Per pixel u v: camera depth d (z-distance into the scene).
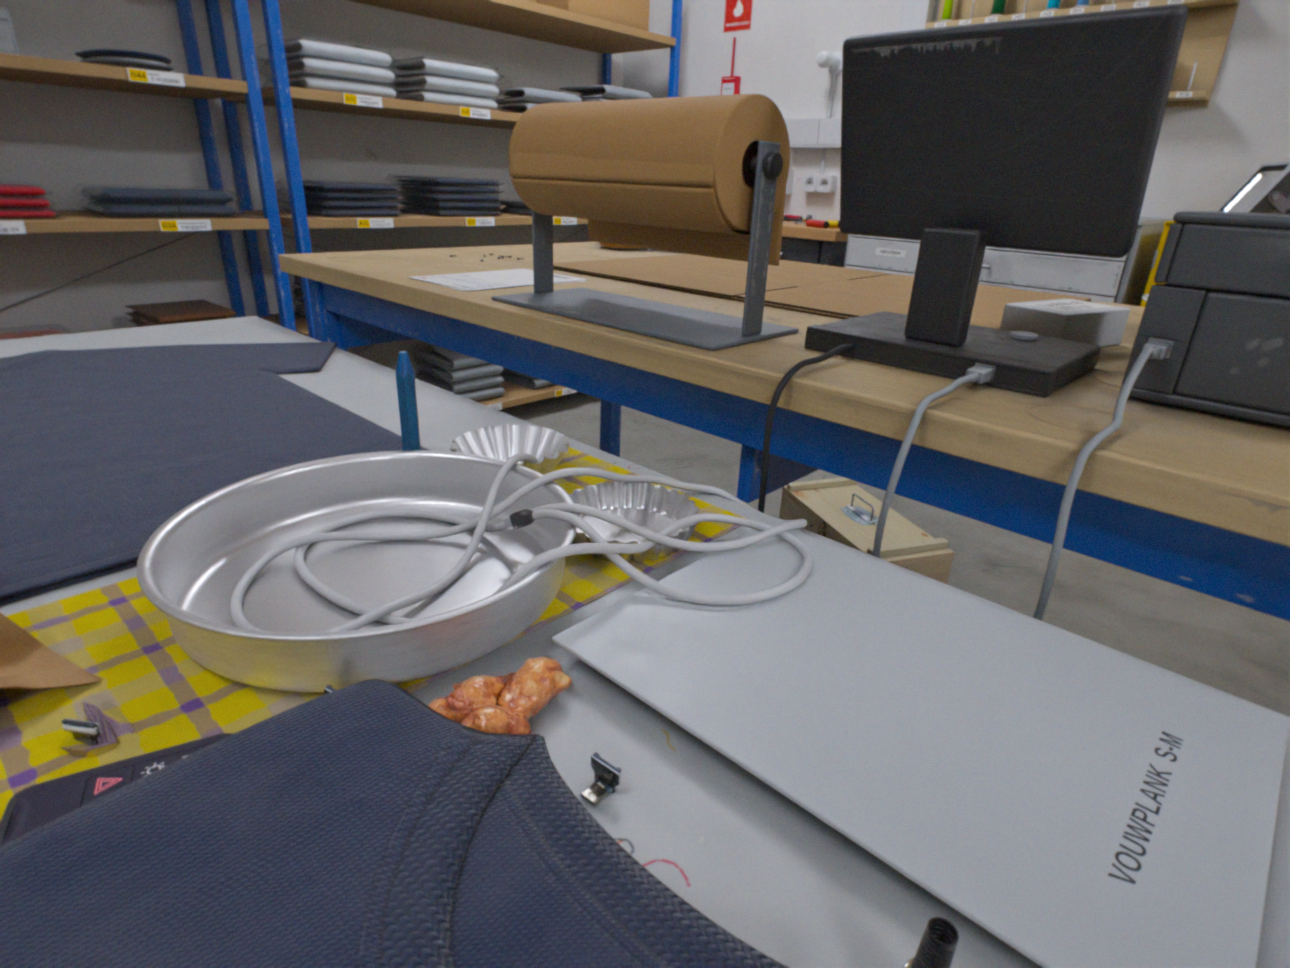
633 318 0.781
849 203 0.686
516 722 0.321
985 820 0.285
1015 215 0.593
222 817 0.226
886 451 0.588
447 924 0.203
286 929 0.194
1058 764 0.315
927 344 0.635
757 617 0.412
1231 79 2.132
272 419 0.723
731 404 0.685
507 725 0.321
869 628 0.406
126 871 0.207
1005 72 0.550
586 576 0.473
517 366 0.902
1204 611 1.965
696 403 0.715
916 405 0.529
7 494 0.540
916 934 0.255
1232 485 0.407
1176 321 0.530
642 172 0.689
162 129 2.354
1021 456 0.481
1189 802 0.298
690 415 0.725
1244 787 0.307
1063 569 2.153
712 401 0.700
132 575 0.452
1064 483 0.467
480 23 2.920
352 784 0.242
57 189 2.208
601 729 0.344
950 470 0.555
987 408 0.530
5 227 1.784
